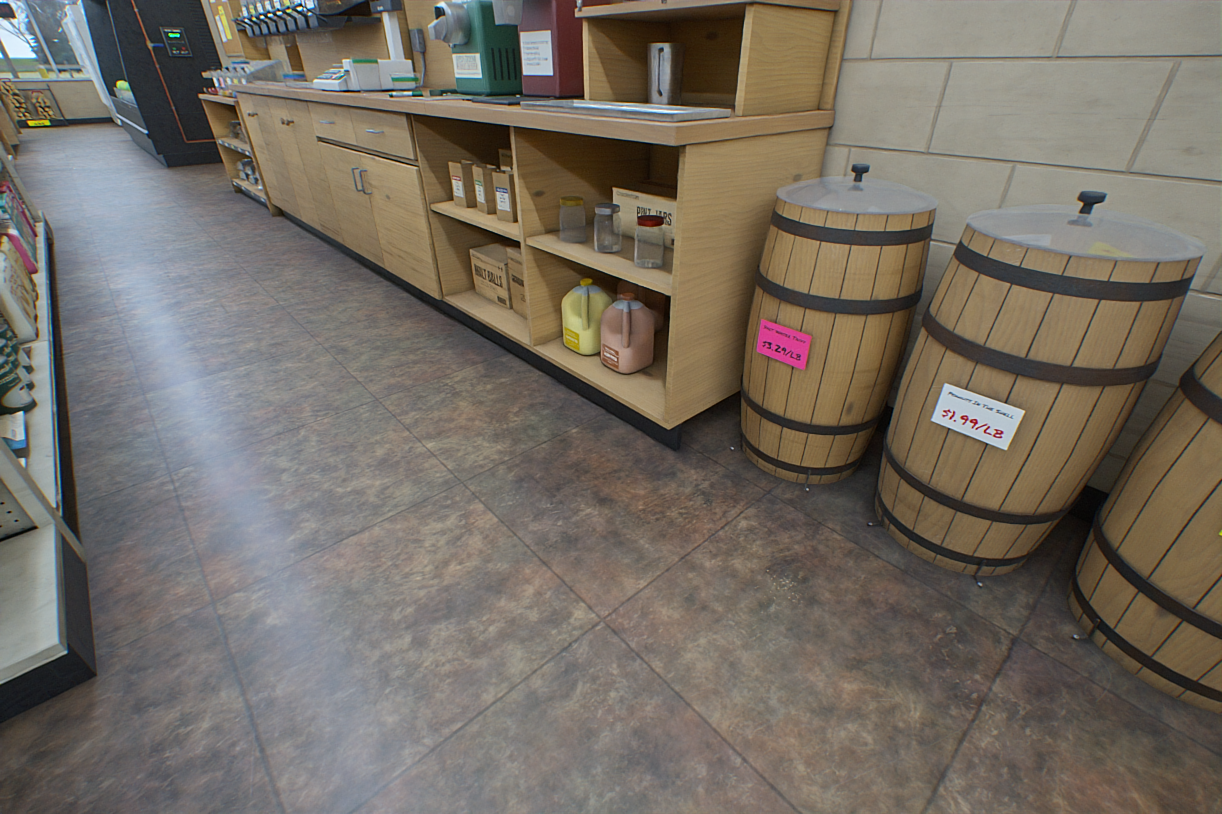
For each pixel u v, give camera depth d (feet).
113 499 4.877
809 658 3.565
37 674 3.242
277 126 11.039
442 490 4.977
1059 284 3.022
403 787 2.929
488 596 3.983
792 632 3.728
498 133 7.631
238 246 11.713
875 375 4.379
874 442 5.608
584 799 2.880
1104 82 3.634
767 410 4.814
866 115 4.778
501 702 3.319
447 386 6.592
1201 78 3.324
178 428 5.831
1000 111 4.089
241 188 15.712
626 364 5.923
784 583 4.081
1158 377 3.962
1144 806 2.852
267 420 5.962
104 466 5.279
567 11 5.601
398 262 8.748
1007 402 3.378
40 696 3.299
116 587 4.053
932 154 4.513
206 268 10.441
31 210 11.507
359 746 3.105
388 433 5.750
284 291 9.373
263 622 3.798
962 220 4.523
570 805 2.857
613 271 5.046
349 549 4.371
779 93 4.516
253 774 2.983
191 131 20.843
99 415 6.049
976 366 3.440
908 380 4.039
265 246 11.712
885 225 3.789
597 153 6.131
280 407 6.189
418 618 3.824
